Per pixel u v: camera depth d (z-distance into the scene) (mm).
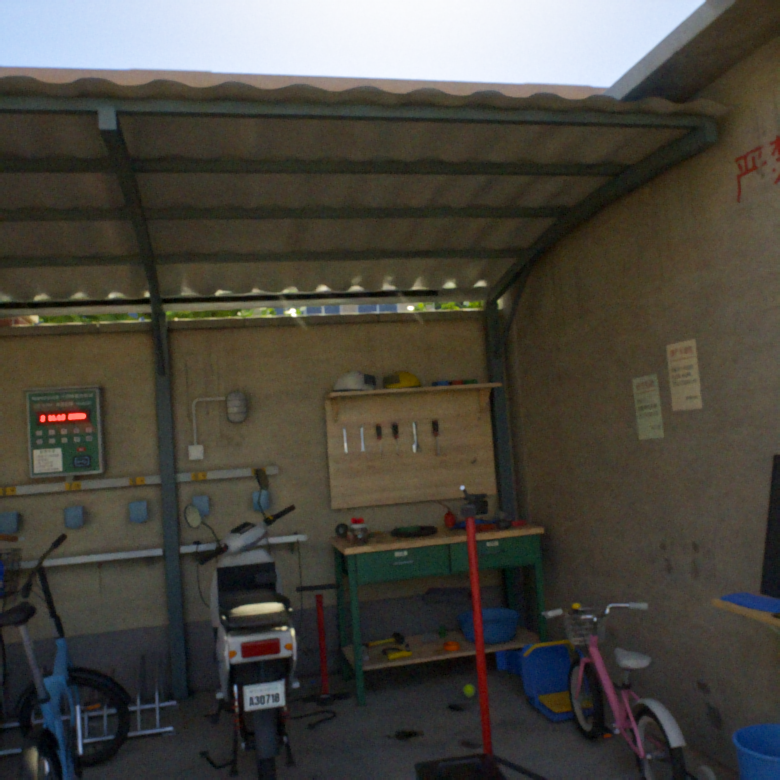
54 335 4588
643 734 3006
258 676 3135
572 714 3760
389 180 3458
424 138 2965
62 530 4512
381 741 3671
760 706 2917
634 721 2965
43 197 3327
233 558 3945
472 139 3015
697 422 3210
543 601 4474
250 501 4771
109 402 4629
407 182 3547
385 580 4284
